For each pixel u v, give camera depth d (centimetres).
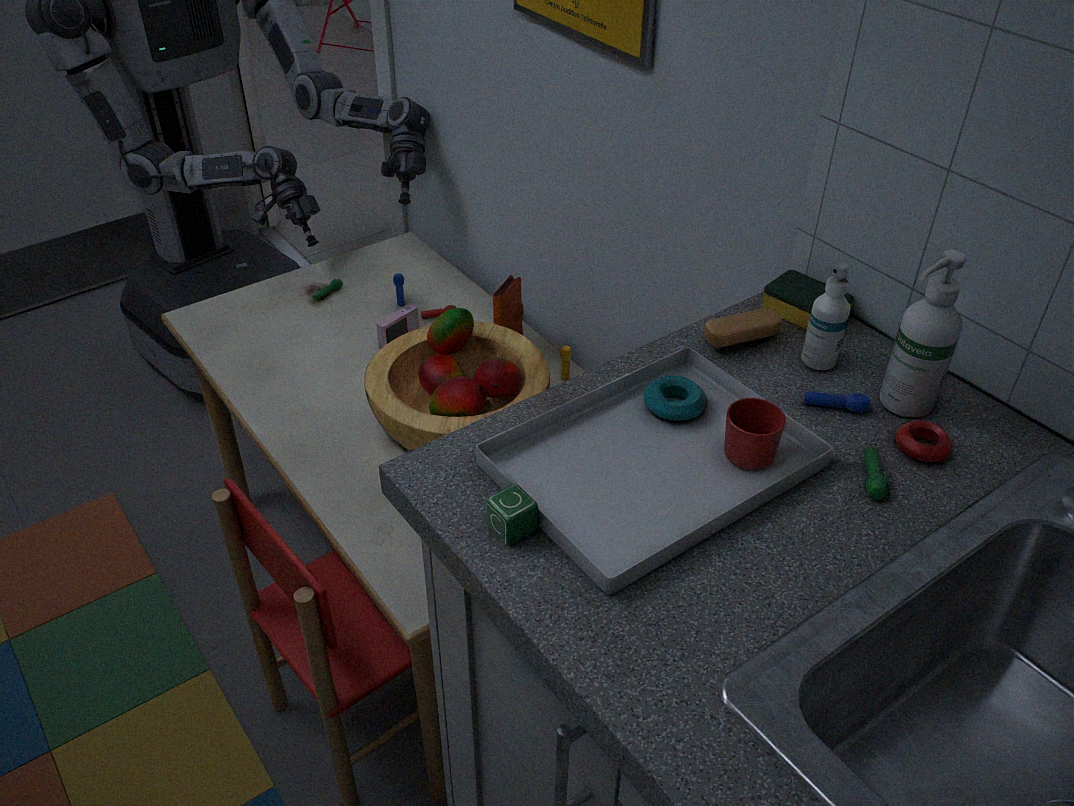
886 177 109.7
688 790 72.5
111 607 198.4
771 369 112.9
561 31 149.5
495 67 168.2
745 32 119.9
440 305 191.2
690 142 135.3
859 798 71.8
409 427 146.1
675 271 148.8
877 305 117.6
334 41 461.3
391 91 201.1
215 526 216.8
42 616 196.5
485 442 99.2
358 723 178.7
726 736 76.0
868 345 116.7
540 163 168.0
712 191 135.4
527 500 90.6
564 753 86.7
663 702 78.3
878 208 112.2
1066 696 98.6
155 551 211.0
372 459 156.4
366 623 159.0
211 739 175.4
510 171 177.0
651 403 104.7
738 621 84.6
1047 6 88.5
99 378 258.2
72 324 277.6
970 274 105.5
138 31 196.9
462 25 171.8
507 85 167.3
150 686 183.9
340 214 329.2
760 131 124.0
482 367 153.9
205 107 283.9
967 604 97.3
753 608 85.8
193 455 235.0
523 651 85.6
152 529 216.0
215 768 171.0
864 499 96.4
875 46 104.5
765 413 100.1
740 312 122.1
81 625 194.8
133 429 242.3
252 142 302.9
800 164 120.6
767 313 115.9
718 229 137.3
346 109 201.6
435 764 158.4
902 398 104.7
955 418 106.2
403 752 174.2
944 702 98.0
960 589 93.7
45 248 275.8
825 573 88.9
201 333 183.3
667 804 72.8
